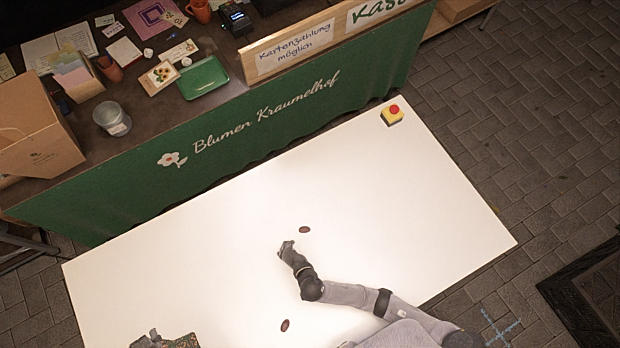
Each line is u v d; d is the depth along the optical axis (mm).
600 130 2365
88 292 1289
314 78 1658
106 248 1347
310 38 1433
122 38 1578
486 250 1322
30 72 1163
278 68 1486
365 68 1827
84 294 1286
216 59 1519
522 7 2771
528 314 1954
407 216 1374
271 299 1270
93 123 1429
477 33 2683
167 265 1320
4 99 1177
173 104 1456
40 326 1971
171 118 1432
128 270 1315
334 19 1414
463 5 2297
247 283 1292
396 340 894
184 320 1249
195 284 1293
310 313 1251
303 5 1644
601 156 2295
